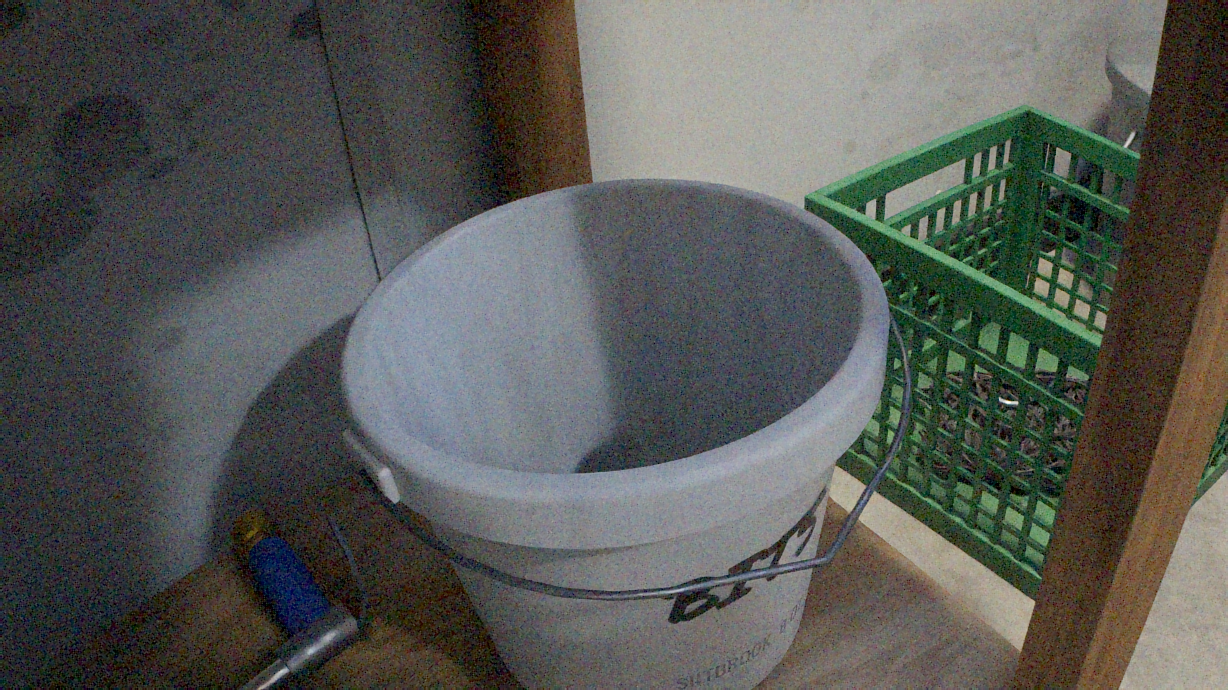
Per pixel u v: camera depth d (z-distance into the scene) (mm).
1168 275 352
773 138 886
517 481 432
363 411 464
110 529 692
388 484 460
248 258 639
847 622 676
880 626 674
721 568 514
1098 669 544
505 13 592
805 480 470
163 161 546
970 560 972
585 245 601
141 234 568
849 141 948
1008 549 940
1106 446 429
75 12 457
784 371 624
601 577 496
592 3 674
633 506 435
